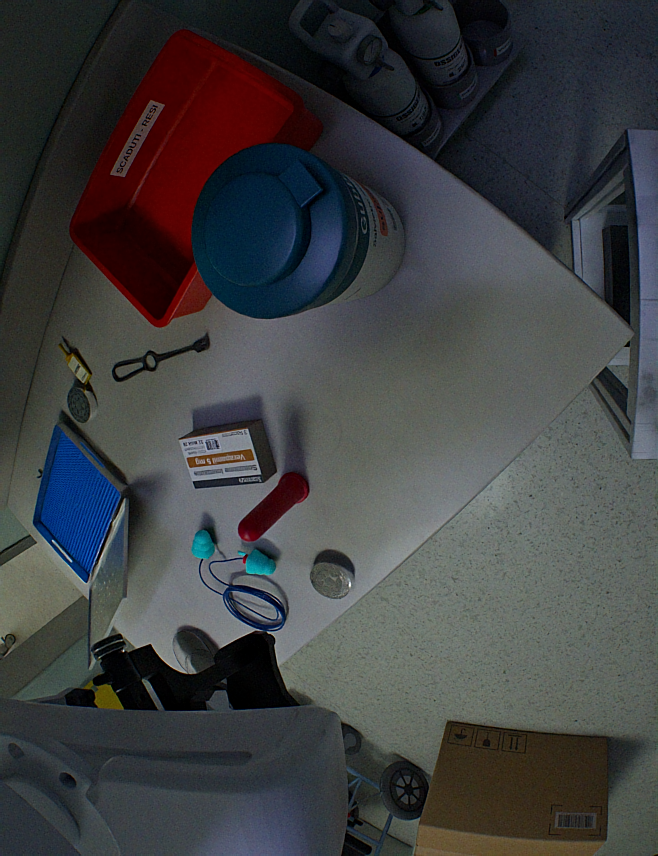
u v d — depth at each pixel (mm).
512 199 1107
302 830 99
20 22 239
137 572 670
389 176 379
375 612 1679
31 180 408
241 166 256
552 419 399
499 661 1568
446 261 388
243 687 271
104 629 563
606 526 1288
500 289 380
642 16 775
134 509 623
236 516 558
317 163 242
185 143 426
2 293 471
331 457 487
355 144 379
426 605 1593
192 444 507
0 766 98
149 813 93
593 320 360
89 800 92
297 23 423
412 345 422
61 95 355
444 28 531
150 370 530
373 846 2138
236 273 263
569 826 1168
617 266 864
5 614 3061
